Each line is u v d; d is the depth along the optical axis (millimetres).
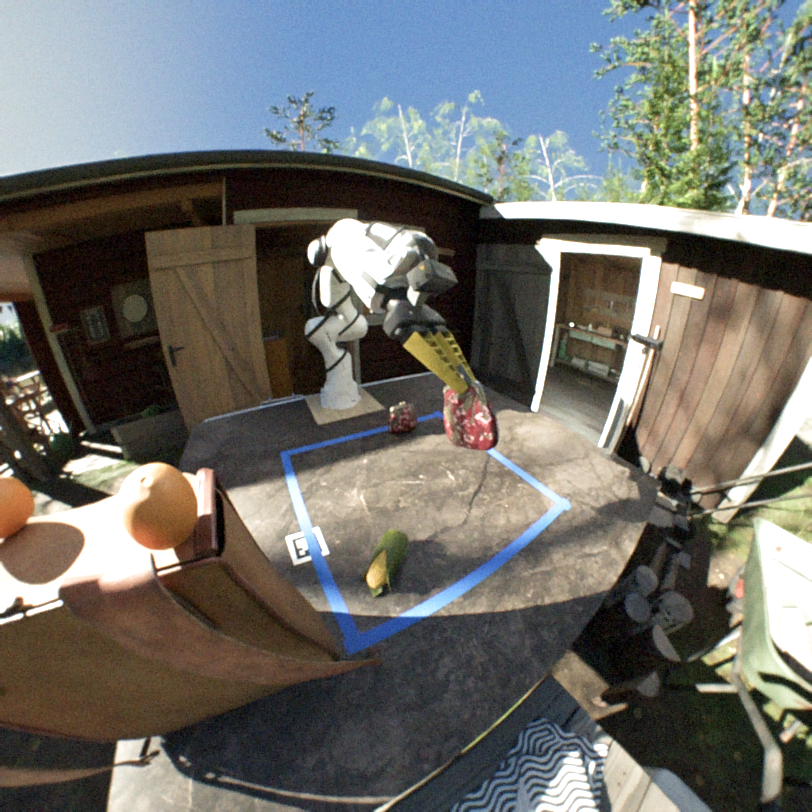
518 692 226
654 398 1572
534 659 269
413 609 380
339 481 703
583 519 536
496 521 569
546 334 2462
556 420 2698
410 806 163
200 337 1677
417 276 339
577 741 219
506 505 615
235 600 124
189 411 1777
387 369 3029
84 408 1944
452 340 415
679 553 946
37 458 1156
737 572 639
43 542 74
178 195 1227
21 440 1009
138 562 66
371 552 498
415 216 2380
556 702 300
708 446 1180
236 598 125
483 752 238
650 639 485
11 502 64
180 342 1561
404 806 163
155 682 96
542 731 246
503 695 226
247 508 575
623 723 385
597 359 4219
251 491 634
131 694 84
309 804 103
